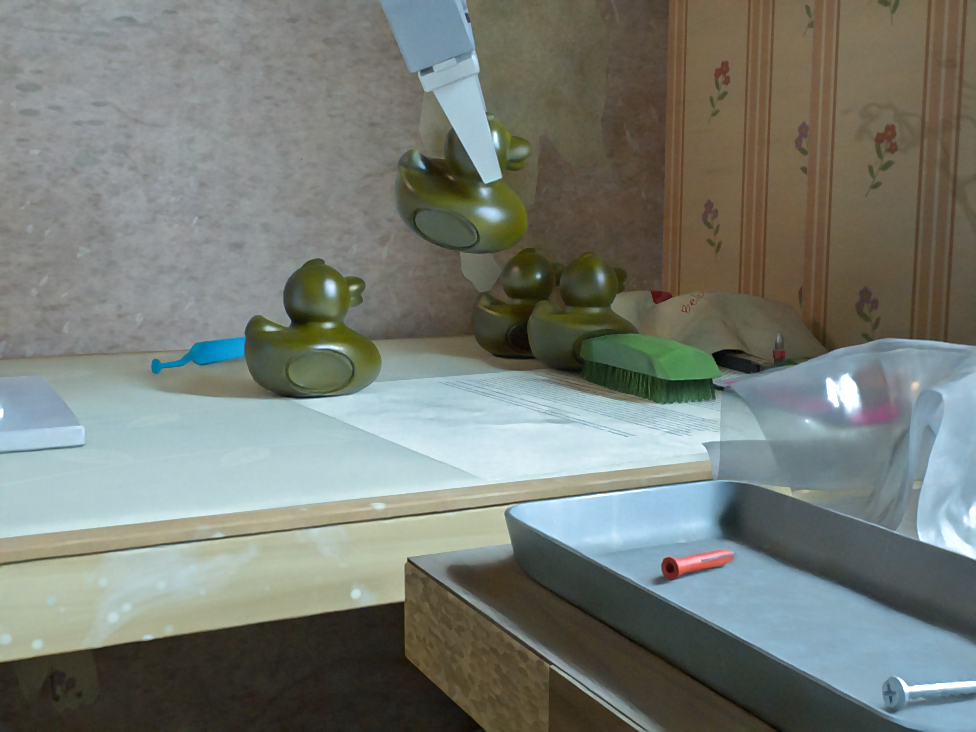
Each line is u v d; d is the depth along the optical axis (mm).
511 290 958
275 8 1026
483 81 1119
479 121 705
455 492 521
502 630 358
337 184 1070
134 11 976
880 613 361
